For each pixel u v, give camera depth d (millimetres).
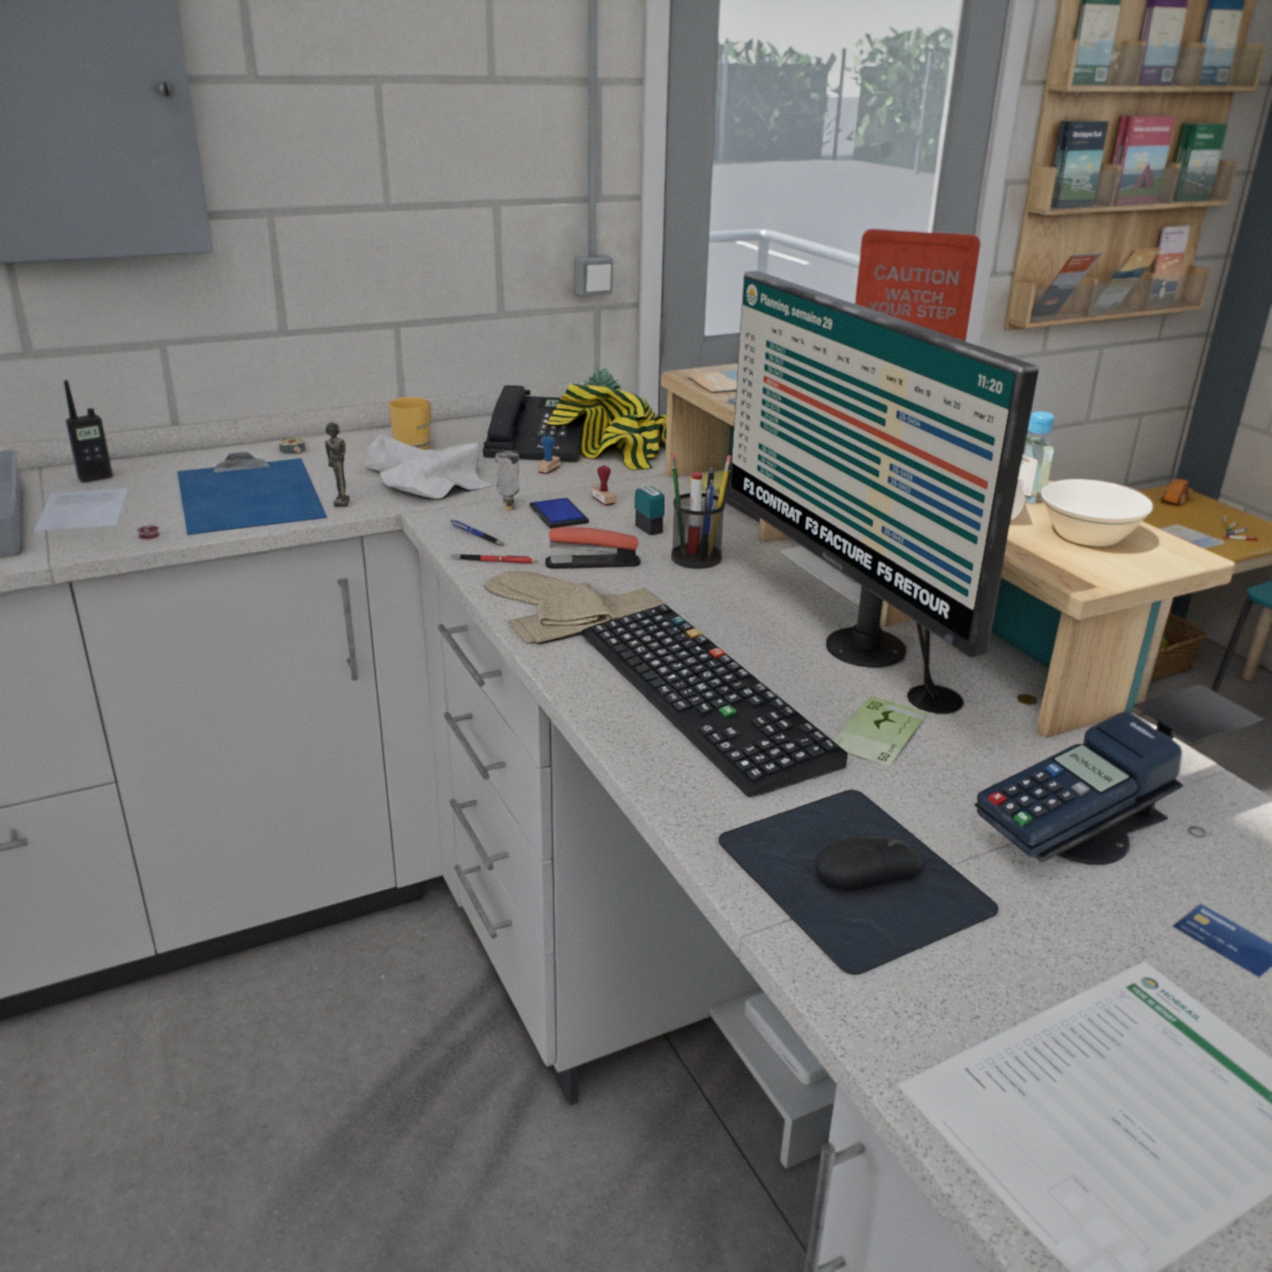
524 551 1859
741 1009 2065
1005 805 1154
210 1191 1852
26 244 1921
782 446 1551
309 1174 1884
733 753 1323
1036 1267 797
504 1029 2164
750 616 1672
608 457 2273
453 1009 2205
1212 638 3624
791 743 1334
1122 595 1313
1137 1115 911
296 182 2149
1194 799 1293
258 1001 2212
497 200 2331
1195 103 3014
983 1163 869
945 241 2476
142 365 2167
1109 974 1049
